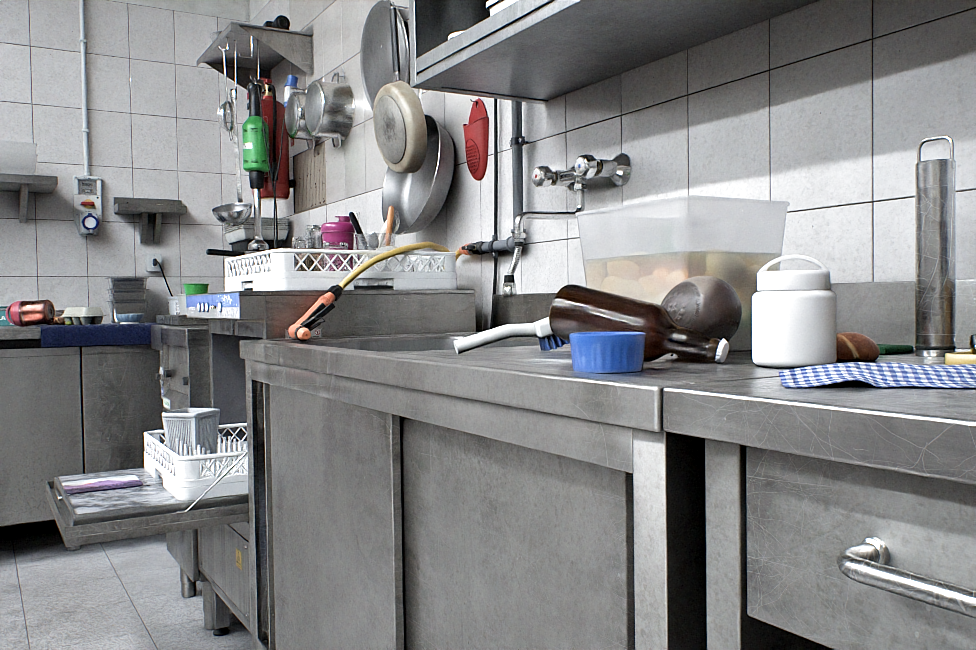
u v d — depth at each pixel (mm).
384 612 1339
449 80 1877
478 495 1119
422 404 1186
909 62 1294
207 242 4203
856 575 569
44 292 3845
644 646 801
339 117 3139
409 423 1293
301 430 1659
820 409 612
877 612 616
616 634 883
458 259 2513
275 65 3933
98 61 3942
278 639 1828
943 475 535
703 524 795
